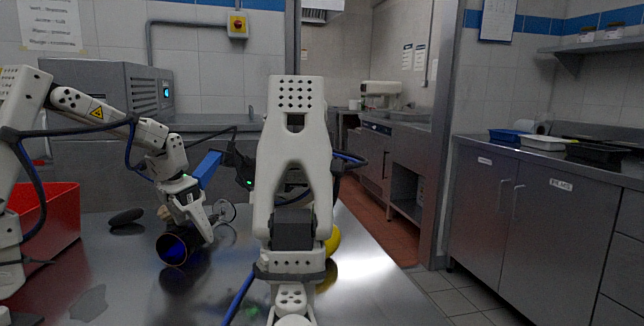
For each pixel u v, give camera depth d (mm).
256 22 1472
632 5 1572
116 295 383
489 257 1633
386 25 4165
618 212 1079
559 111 1945
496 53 1830
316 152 260
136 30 1359
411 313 367
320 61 4510
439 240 2017
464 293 1828
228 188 947
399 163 2537
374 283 421
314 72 4522
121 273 427
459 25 1721
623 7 1609
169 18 1381
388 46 4125
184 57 1428
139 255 473
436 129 1913
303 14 4190
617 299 1078
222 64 1474
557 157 1286
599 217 1125
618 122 1644
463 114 1862
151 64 1384
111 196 871
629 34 1588
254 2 1452
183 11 1388
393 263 471
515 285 1481
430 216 1998
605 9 1688
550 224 1305
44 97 305
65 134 298
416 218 2376
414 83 3540
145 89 992
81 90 800
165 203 471
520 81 1913
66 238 483
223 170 932
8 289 304
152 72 1079
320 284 416
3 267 302
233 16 1385
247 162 476
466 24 1743
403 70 3767
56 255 466
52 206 447
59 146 814
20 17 1250
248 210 654
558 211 1271
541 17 1854
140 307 364
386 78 4205
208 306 369
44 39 1285
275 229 242
